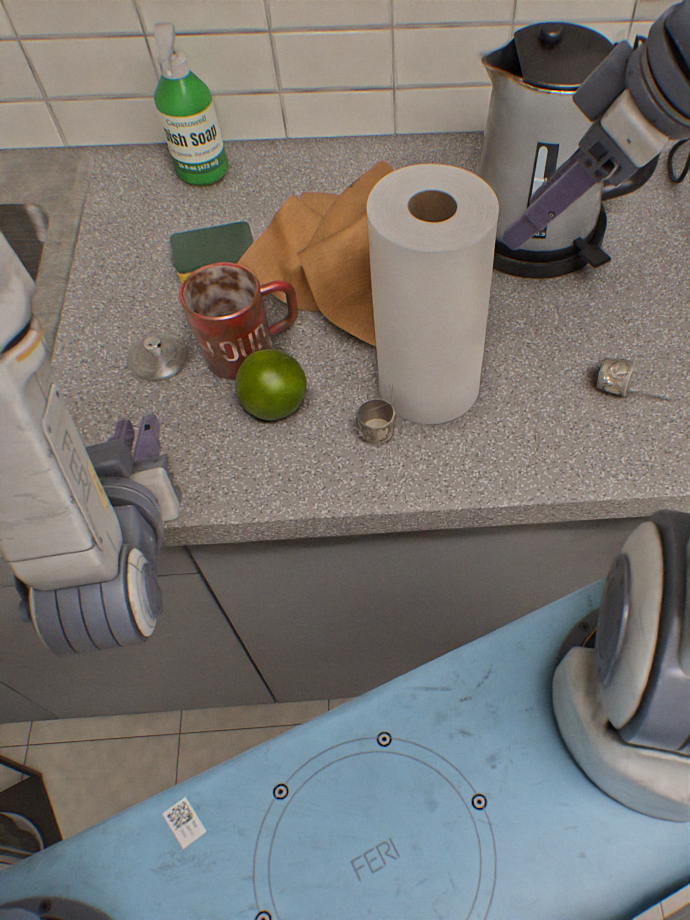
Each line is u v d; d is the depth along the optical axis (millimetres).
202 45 925
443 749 416
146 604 478
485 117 1035
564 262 896
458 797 404
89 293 891
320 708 1570
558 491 765
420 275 624
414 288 638
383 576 969
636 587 316
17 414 353
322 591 995
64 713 1370
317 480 768
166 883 382
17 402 349
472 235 612
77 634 462
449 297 647
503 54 786
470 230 615
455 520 773
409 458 782
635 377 839
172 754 1520
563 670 393
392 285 648
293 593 993
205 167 961
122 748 1525
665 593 306
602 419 810
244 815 398
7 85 948
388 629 1133
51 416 384
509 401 821
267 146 1031
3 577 888
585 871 387
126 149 1024
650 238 951
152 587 492
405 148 1033
